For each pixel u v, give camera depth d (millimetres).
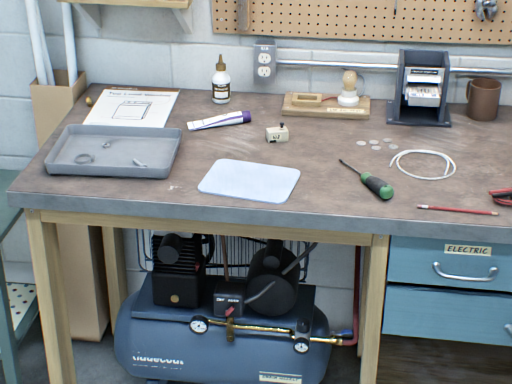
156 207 1921
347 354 2784
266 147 2151
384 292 2139
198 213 1914
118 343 2473
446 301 1979
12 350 2516
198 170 2044
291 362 2388
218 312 2293
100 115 2302
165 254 2277
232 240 2730
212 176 2009
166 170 1987
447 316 1999
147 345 2435
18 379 2580
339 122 2280
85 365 2740
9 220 2411
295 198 1928
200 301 2433
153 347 2434
